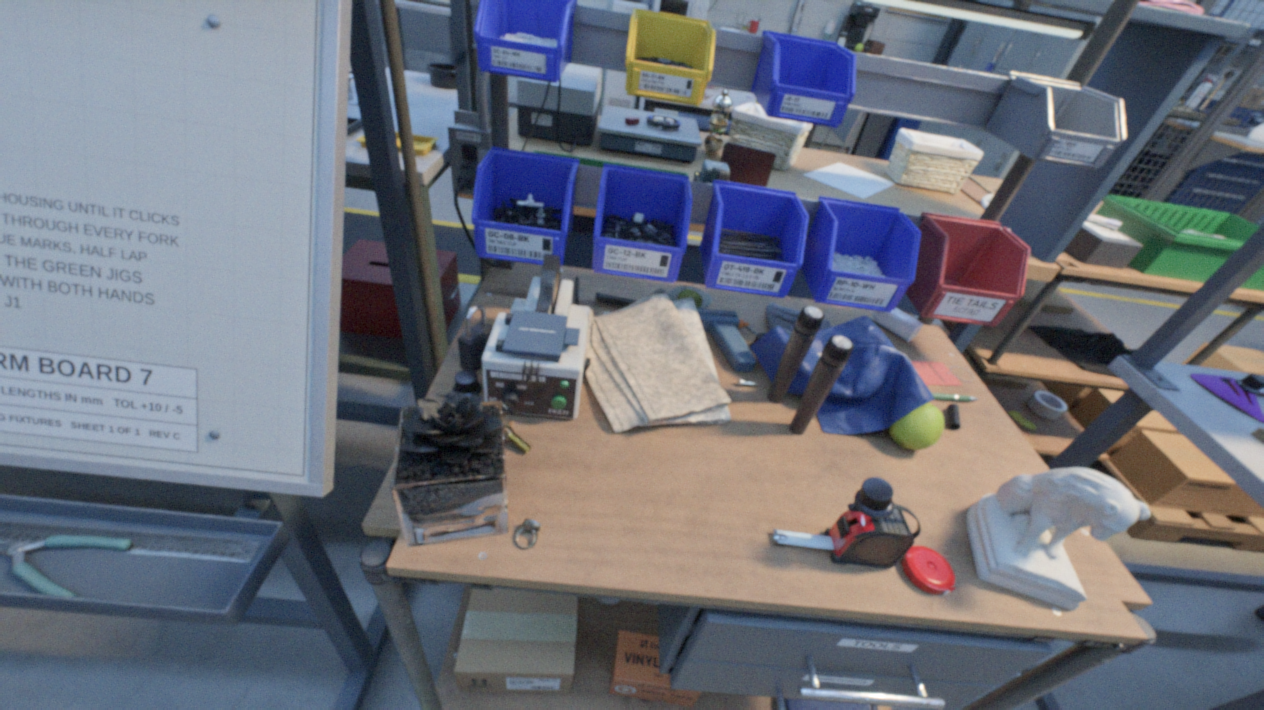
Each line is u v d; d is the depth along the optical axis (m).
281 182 0.534
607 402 0.671
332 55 0.514
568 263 1.426
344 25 0.519
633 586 0.499
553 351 0.589
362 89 0.814
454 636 0.976
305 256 0.548
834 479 0.643
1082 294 3.305
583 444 0.630
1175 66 1.077
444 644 1.204
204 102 0.518
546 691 0.916
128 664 1.090
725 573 0.523
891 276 0.819
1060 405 1.956
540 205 0.801
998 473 0.692
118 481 1.405
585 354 0.737
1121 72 1.194
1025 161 0.788
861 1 4.599
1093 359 1.684
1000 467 0.702
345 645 0.982
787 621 0.554
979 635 0.572
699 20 0.675
